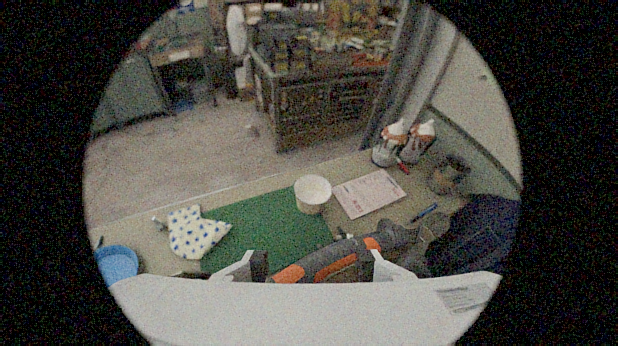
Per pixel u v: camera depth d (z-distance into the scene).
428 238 0.164
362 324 0.063
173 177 1.659
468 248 0.515
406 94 0.598
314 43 1.355
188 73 2.409
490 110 0.409
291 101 1.480
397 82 0.622
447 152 0.565
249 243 0.418
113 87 1.662
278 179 0.536
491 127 0.420
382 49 1.629
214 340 0.057
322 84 1.506
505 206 0.413
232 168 1.762
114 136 1.982
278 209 0.475
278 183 0.527
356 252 0.133
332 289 0.082
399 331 0.059
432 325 0.059
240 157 1.854
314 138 1.961
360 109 1.847
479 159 0.476
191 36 2.015
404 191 0.535
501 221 0.418
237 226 0.441
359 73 1.573
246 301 0.076
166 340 0.054
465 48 0.404
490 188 0.464
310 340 0.058
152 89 1.910
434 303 0.069
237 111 2.341
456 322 0.057
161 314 0.065
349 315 0.068
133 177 1.631
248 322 0.065
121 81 1.673
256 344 0.057
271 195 0.499
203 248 0.385
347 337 0.059
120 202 1.460
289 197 0.499
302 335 0.060
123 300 0.067
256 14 1.958
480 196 0.496
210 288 0.083
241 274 0.115
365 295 0.077
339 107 1.762
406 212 0.492
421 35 0.443
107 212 1.390
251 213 0.464
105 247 0.357
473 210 0.524
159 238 0.410
